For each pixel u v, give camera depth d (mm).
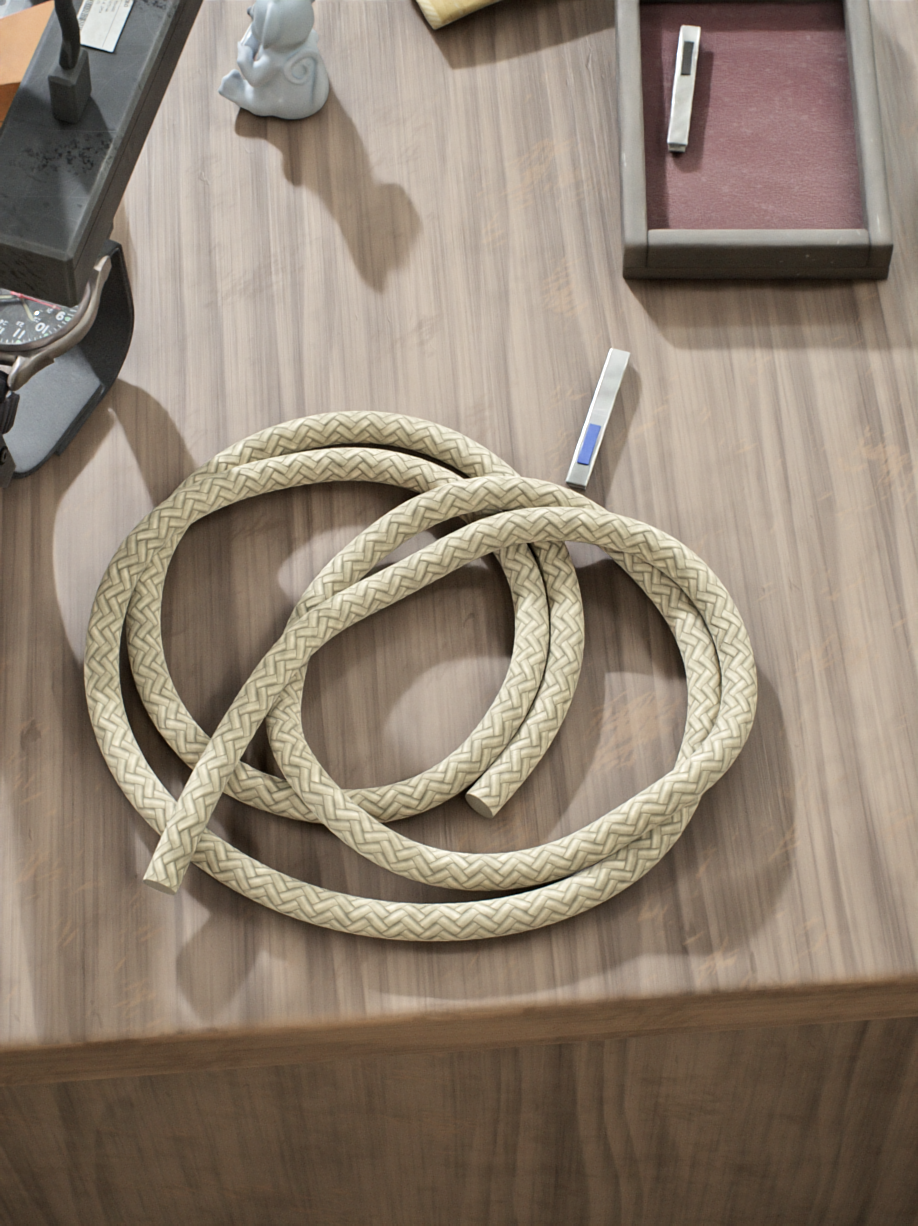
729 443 844
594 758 783
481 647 805
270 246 892
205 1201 894
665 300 876
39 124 656
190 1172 868
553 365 863
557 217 897
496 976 746
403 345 868
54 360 864
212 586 819
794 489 834
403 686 798
